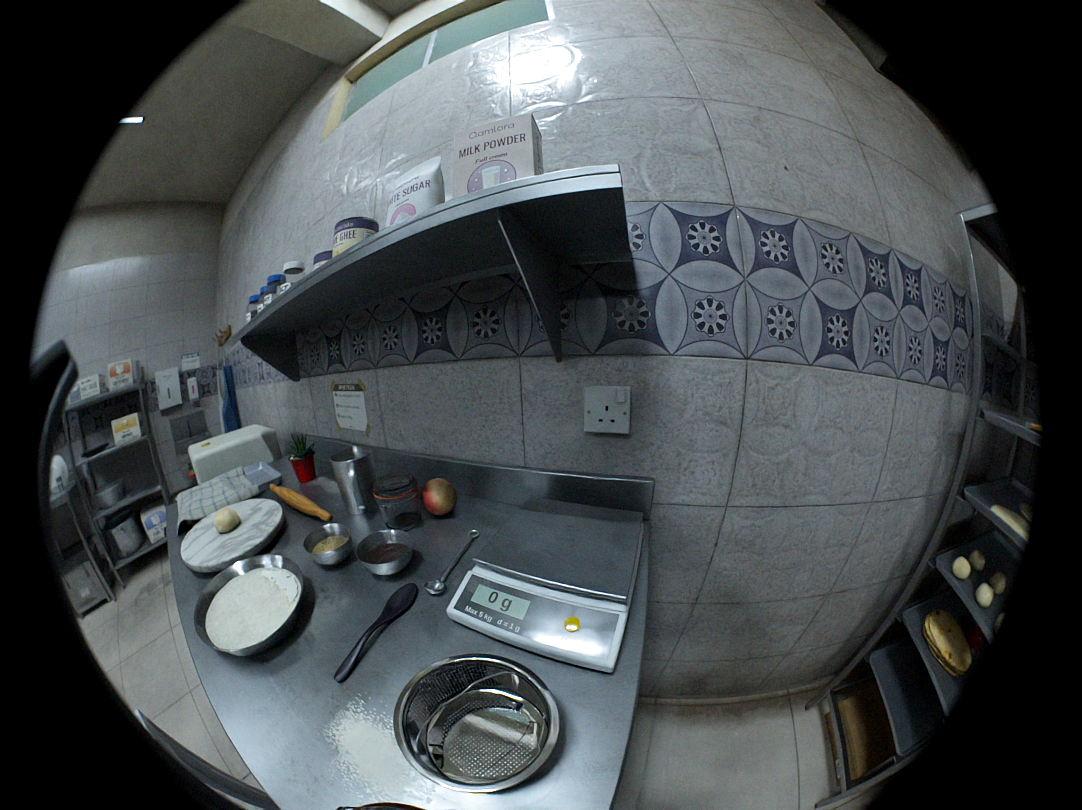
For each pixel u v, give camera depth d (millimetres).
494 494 641
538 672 244
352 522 537
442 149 506
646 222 428
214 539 321
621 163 404
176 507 413
